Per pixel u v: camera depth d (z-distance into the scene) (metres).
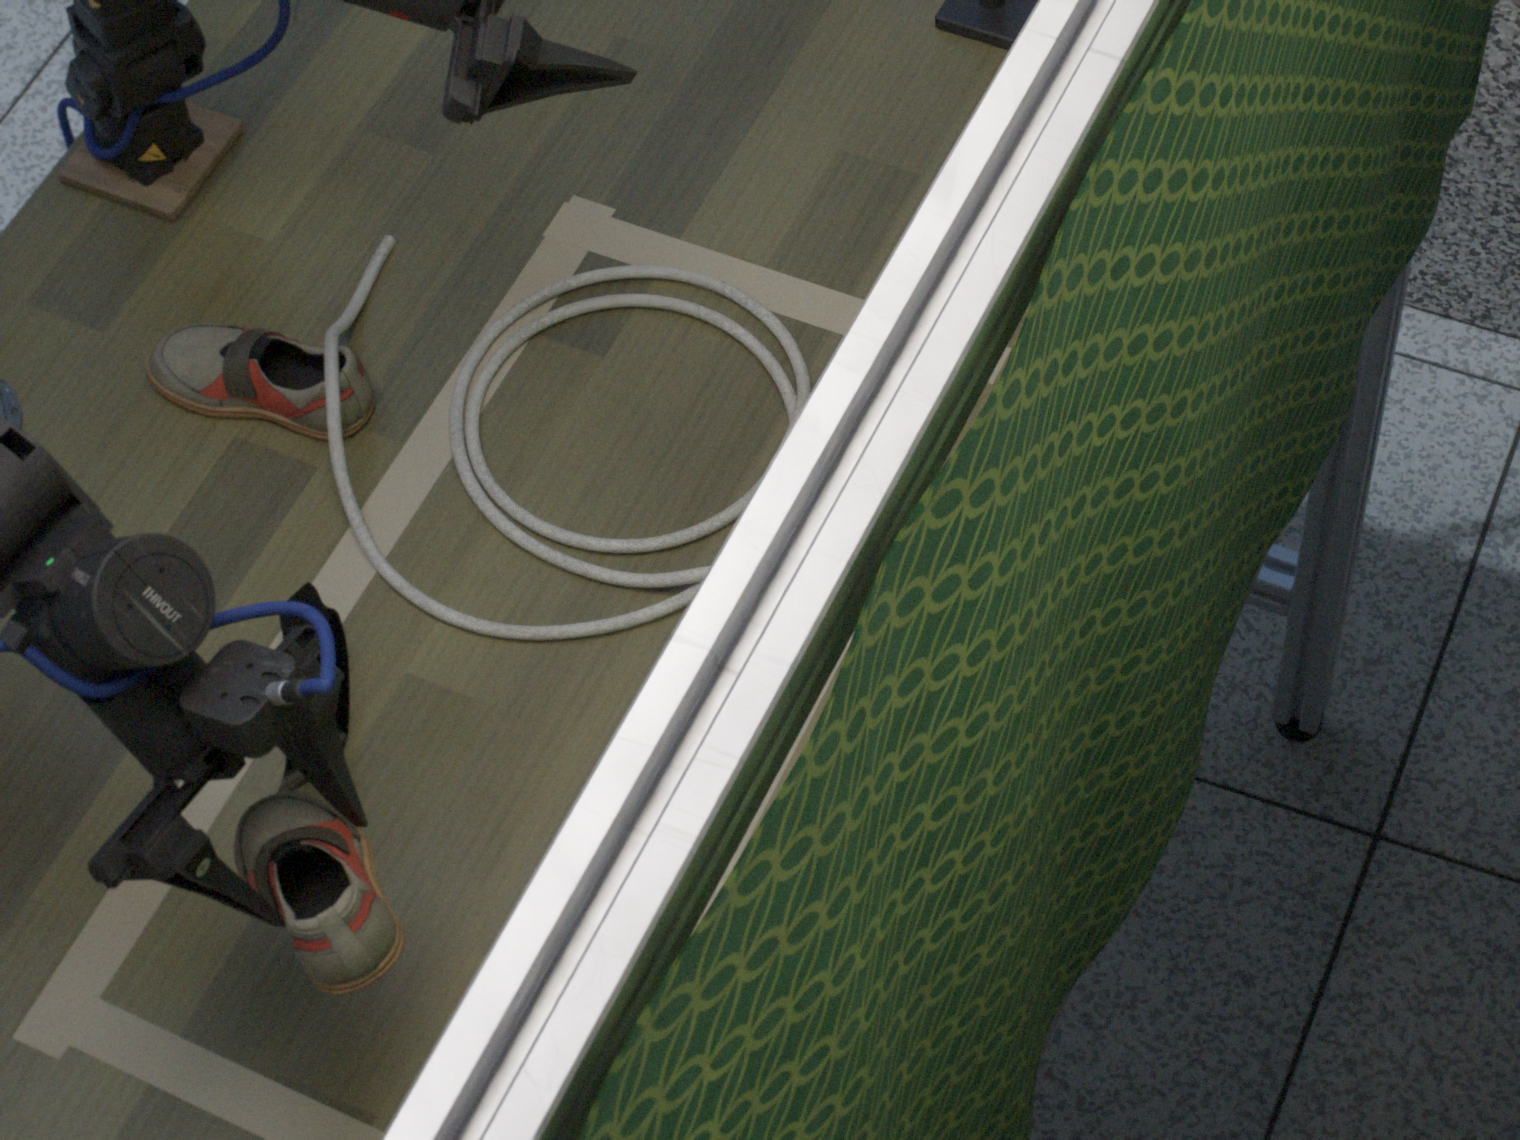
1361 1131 2.435
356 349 1.956
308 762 1.548
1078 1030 2.490
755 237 2.021
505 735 1.776
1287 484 1.833
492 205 2.035
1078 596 1.314
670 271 1.990
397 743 1.771
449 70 1.564
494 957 0.874
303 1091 1.629
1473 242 2.880
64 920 1.691
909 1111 1.297
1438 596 2.769
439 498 1.883
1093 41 1.111
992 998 1.373
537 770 1.761
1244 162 1.322
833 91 2.105
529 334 1.958
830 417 1.001
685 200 2.041
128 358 1.948
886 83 2.111
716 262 2.007
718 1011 0.931
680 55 2.125
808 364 1.954
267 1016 1.657
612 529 1.871
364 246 2.011
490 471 1.897
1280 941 2.545
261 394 1.901
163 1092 1.625
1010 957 1.377
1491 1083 2.463
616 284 1.994
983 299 1.033
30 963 1.673
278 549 1.856
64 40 3.192
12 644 1.415
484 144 2.070
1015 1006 1.431
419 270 1.999
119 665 1.414
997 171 1.082
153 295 1.982
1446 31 1.829
